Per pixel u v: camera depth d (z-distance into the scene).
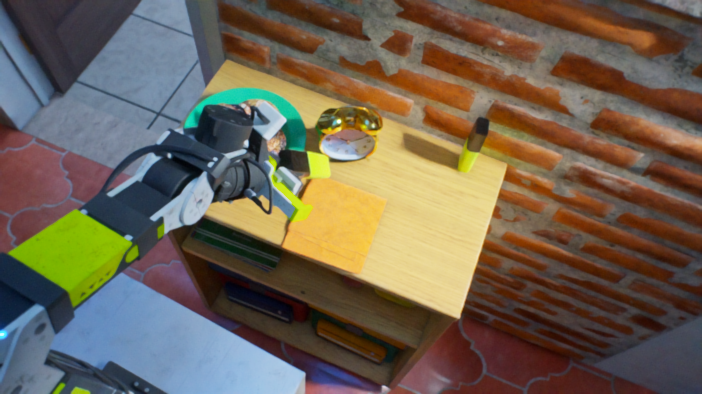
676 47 0.718
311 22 0.941
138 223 0.529
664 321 1.310
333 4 0.891
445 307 0.903
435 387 1.642
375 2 0.851
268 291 1.429
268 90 1.093
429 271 0.931
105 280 0.499
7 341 0.421
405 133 1.067
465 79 0.915
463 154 0.995
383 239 0.954
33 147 1.937
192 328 0.887
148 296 0.907
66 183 1.878
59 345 0.859
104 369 0.832
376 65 0.967
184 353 0.867
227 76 1.102
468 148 0.965
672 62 0.739
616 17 0.716
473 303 1.656
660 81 0.770
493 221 1.237
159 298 0.906
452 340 1.715
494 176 1.034
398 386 1.636
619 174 0.957
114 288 0.909
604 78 0.802
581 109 0.868
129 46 2.194
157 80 2.124
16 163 1.901
